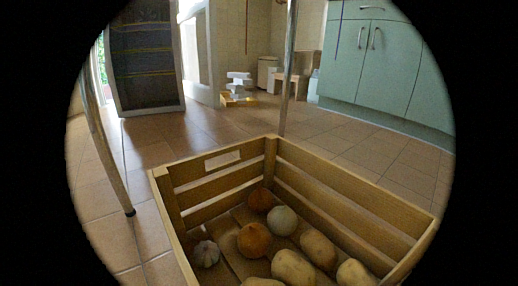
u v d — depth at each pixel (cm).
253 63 222.4
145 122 106.1
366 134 102.3
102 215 41.6
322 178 35.3
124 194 39.7
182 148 77.8
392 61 94.4
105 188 51.1
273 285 25.8
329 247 32.4
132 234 38.2
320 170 35.1
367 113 122.0
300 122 116.0
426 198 52.2
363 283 25.7
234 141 86.3
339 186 32.5
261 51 222.4
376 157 77.3
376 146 87.8
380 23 91.8
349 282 26.7
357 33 105.0
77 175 54.9
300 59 196.9
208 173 36.2
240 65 211.9
